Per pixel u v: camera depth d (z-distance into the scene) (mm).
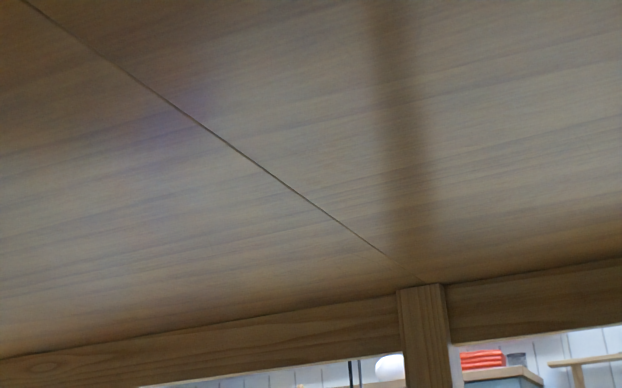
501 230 868
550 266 1041
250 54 477
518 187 738
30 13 423
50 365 1378
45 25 434
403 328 1087
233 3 426
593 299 1013
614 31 480
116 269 915
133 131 569
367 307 1148
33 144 578
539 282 1050
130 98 521
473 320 1072
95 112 536
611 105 580
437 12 447
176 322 1228
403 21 454
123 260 882
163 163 628
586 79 538
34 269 892
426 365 1055
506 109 575
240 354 1216
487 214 810
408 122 585
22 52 459
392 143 620
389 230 841
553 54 502
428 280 1072
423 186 718
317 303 1166
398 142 619
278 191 706
